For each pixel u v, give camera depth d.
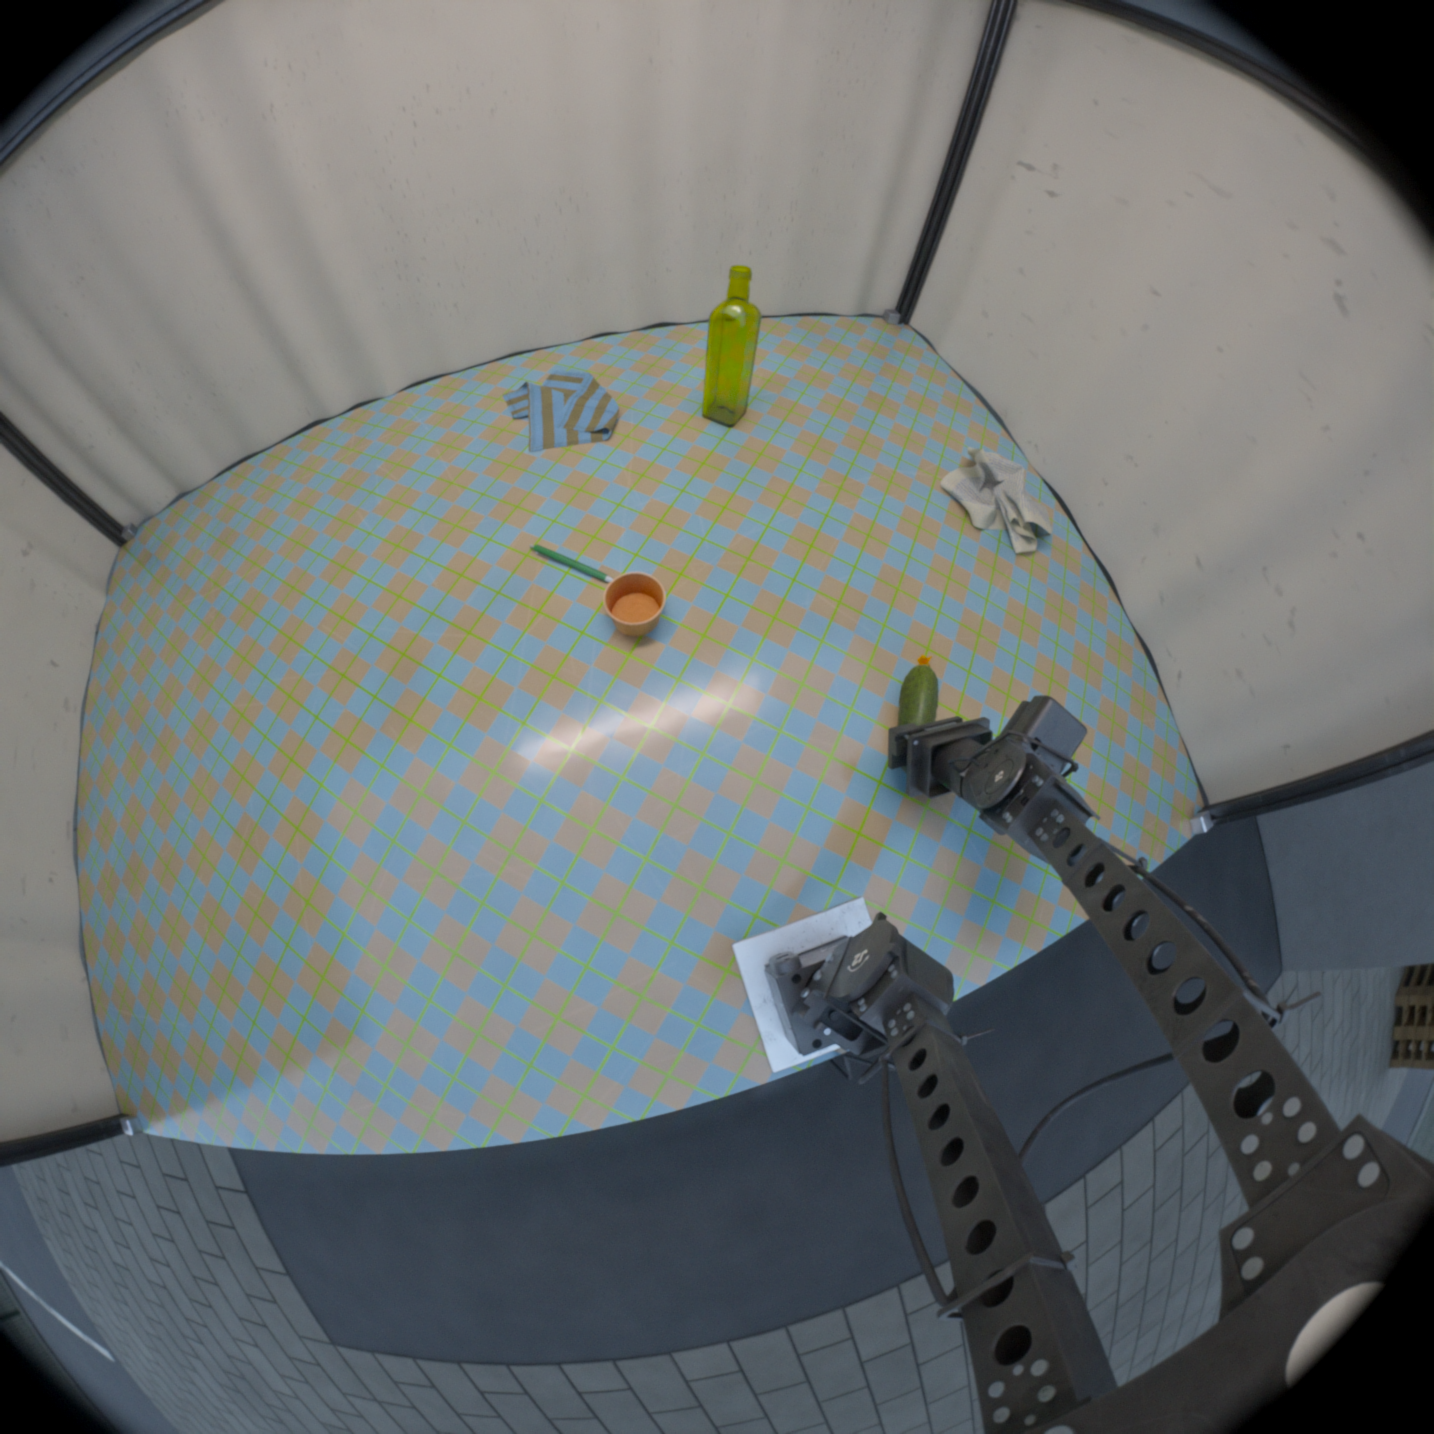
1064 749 0.366
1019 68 0.234
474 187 0.475
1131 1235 0.881
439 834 0.545
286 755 0.568
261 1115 0.418
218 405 0.613
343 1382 0.640
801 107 0.420
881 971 0.329
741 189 0.579
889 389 0.794
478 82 0.303
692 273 0.735
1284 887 1.243
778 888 0.535
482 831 0.548
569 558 0.644
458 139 0.386
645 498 0.689
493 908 0.522
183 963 0.472
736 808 0.561
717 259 0.717
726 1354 0.871
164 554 0.680
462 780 0.565
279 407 0.695
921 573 0.662
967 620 0.641
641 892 0.532
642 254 0.679
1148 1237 0.855
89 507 0.566
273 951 0.491
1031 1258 0.085
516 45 0.258
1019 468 0.673
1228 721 0.498
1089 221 0.374
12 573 0.395
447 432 0.739
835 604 0.641
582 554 0.658
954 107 0.380
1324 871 1.013
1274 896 1.300
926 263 0.723
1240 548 0.411
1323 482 0.244
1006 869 0.540
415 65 0.241
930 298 0.793
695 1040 0.484
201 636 0.622
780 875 0.539
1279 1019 0.080
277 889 0.515
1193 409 0.400
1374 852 0.741
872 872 0.540
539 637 0.620
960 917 0.523
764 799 0.564
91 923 0.468
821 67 0.341
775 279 0.777
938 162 0.506
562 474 0.703
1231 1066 0.075
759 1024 0.481
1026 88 0.261
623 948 0.514
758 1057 0.479
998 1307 0.076
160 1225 0.785
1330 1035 0.998
